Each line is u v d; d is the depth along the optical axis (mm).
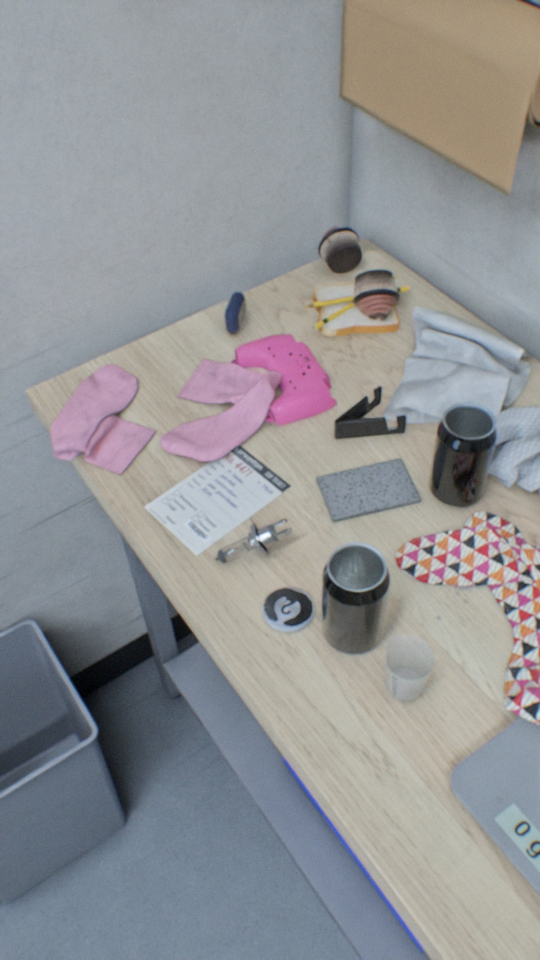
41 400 1146
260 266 1342
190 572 951
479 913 710
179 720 1794
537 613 892
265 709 839
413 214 1246
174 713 1805
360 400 1077
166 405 1130
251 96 1137
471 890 722
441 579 925
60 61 963
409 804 772
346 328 1199
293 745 813
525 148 1014
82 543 1515
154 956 1503
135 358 1195
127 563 1630
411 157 1193
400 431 1073
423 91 940
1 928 1544
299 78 1163
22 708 1624
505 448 997
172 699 1827
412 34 917
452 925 705
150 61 1025
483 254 1159
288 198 1287
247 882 1578
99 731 1786
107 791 1501
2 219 1042
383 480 1017
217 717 1614
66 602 1596
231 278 1323
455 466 936
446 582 922
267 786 1523
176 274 1254
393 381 1142
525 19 826
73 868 1607
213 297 1326
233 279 1326
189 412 1119
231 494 1023
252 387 1087
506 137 870
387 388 1133
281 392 1137
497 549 936
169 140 1107
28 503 1374
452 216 1177
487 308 1203
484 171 916
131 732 1781
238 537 980
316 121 1227
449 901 717
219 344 1207
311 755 806
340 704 839
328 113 1230
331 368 1164
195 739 1765
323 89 1198
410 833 755
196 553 967
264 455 1063
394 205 1274
